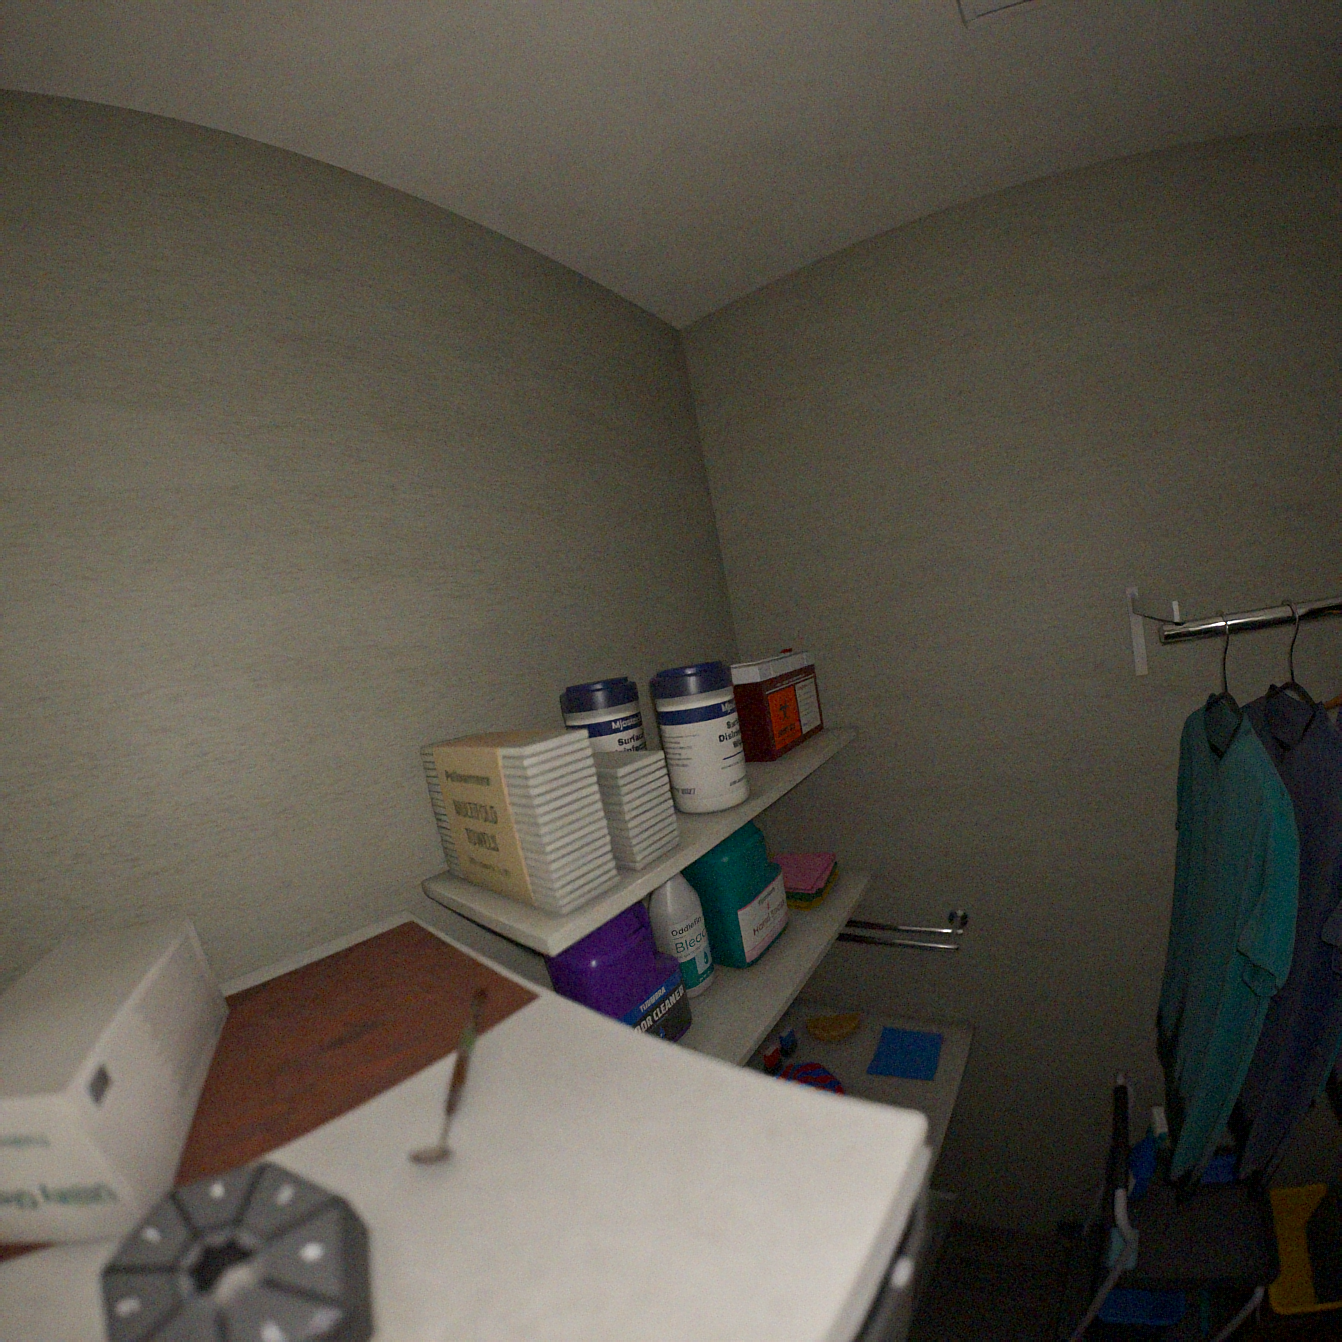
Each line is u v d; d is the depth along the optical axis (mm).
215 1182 104
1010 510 857
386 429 582
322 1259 87
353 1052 248
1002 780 916
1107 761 795
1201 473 642
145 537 340
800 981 746
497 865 489
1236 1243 317
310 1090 205
